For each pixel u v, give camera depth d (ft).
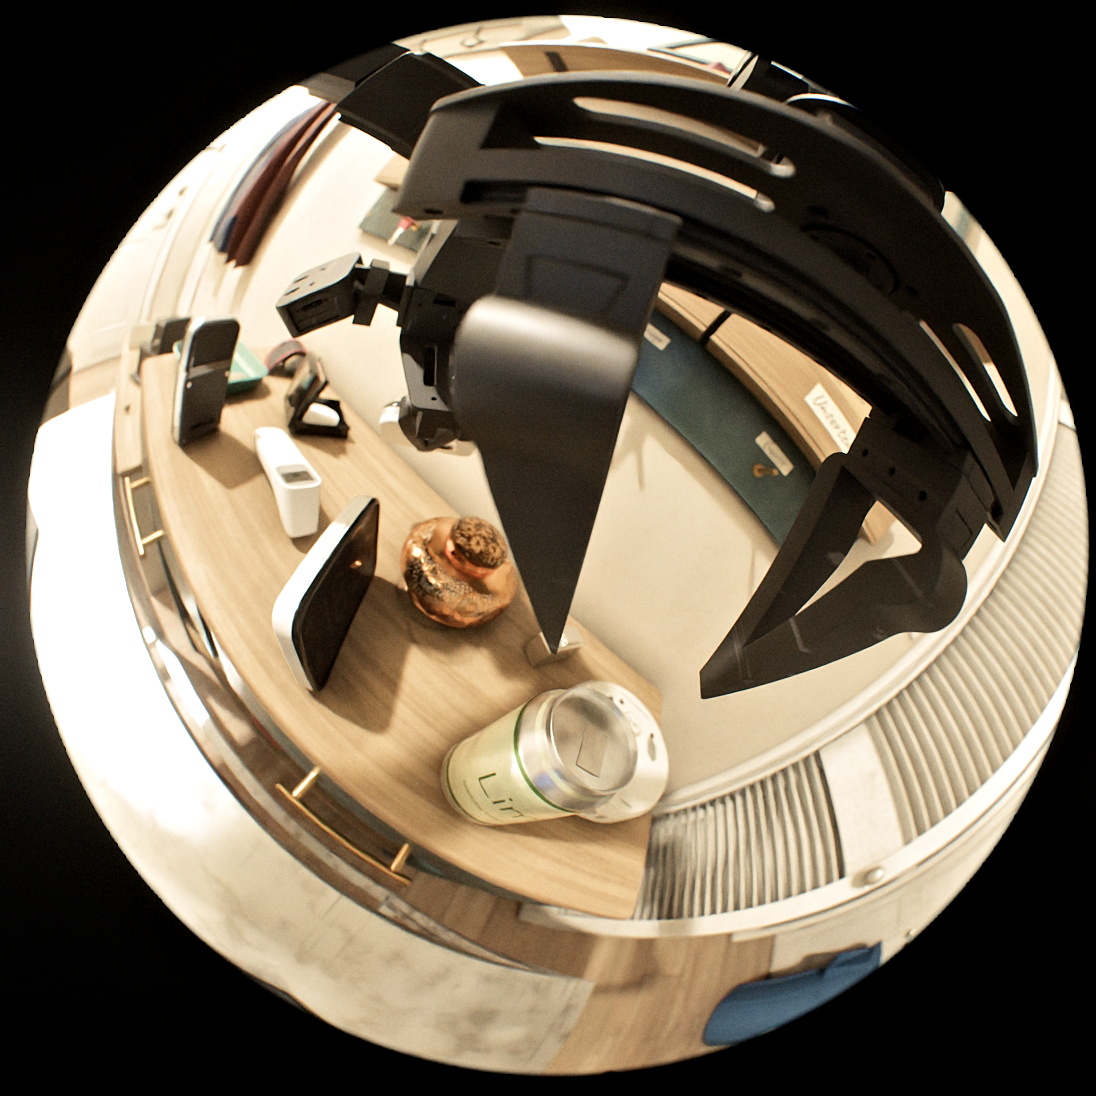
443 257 0.343
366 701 0.591
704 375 0.899
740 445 0.944
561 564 0.191
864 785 0.856
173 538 0.415
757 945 1.713
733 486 0.999
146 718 0.212
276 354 0.999
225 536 0.543
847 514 0.214
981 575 0.631
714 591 1.186
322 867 1.207
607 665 1.246
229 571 0.511
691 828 1.840
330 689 0.549
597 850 0.618
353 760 0.478
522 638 1.061
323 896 0.265
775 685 1.246
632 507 1.168
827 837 0.813
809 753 1.345
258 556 0.597
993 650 0.485
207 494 0.542
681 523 1.136
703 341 0.856
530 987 0.254
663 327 0.876
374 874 1.445
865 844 0.570
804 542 0.228
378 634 0.728
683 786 1.674
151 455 0.403
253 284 1.236
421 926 0.753
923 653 0.873
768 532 1.046
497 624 1.033
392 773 0.513
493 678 0.872
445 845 0.454
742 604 1.169
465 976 0.239
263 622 0.520
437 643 0.833
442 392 0.504
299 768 1.438
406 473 1.252
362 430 1.234
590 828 0.667
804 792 1.180
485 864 0.461
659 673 1.392
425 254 0.352
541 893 0.459
